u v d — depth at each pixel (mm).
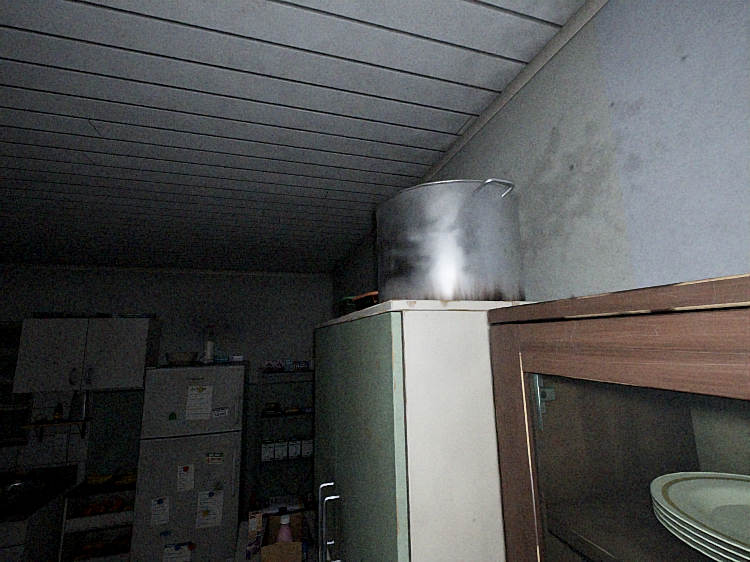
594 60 640
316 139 1095
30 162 1199
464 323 494
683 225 493
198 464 2188
